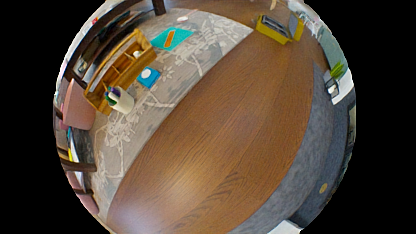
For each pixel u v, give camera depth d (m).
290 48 0.557
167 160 0.391
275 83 0.469
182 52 0.498
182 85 0.453
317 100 0.451
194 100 0.446
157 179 0.371
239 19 0.615
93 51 0.391
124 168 0.368
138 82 0.461
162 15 0.639
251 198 0.348
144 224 0.285
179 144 0.406
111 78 0.454
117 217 0.254
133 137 0.401
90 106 0.373
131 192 0.344
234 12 0.655
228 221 0.317
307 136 0.400
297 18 0.241
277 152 0.394
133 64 0.396
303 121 0.424
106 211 0.237
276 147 0.399
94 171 0.314
